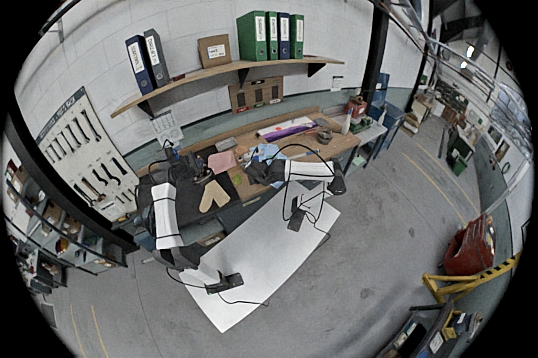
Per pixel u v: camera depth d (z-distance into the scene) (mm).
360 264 1254
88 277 790
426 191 1744
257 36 607
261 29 584
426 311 544
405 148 2546
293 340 795
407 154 2409
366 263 1247
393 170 2126
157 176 371
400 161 2271
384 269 1146
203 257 675
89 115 487
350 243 1438
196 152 1190
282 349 730
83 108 425
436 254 1011
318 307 1017
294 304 1067
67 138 406
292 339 804
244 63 702
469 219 1059
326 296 1085
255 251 705
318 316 950
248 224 809
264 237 756
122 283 981
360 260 1285
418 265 1028
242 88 1057
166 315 875
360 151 2469
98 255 767
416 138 2860
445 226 1223
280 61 765
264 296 548
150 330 675
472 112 2828
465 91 2851
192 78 609
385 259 1223
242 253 698
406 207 1624
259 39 625
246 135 1311
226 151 1141
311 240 730
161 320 814
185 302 1031
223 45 665
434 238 1178
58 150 362
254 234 769
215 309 492
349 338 704
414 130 2787
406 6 540
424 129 3292
